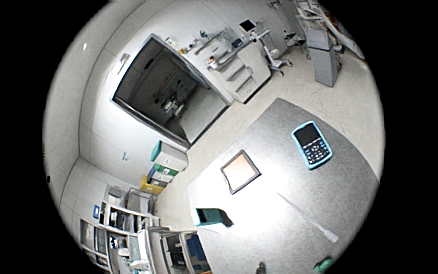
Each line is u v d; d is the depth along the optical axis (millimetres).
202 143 2281
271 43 1527
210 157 1887
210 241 277
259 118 417
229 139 1774
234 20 1110
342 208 70
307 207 158
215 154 1835
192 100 4544
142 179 2369
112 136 1628
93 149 1497
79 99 726
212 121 2430
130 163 2166
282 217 192
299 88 1172
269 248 155
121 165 2089
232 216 292
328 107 742
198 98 4072
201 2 728
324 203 125
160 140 2035
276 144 315
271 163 299
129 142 1878
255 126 414
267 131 363
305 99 1047
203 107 3221
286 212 193
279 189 242
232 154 431
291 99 1227
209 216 284
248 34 1348
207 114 2786
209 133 2278
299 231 134
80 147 1229
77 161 1117
